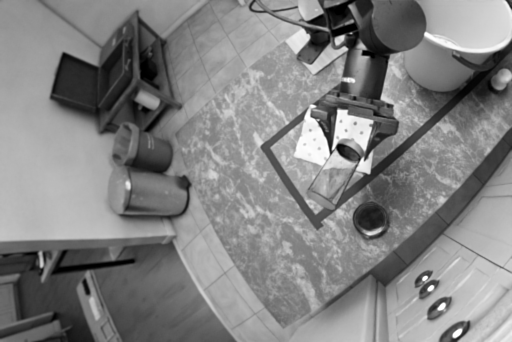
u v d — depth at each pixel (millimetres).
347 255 479
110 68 962
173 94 1461
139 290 834
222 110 615
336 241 491
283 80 649
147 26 1397
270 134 588
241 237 484
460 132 588
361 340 441
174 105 1337
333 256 477
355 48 258
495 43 491
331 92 250
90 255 826
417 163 560
